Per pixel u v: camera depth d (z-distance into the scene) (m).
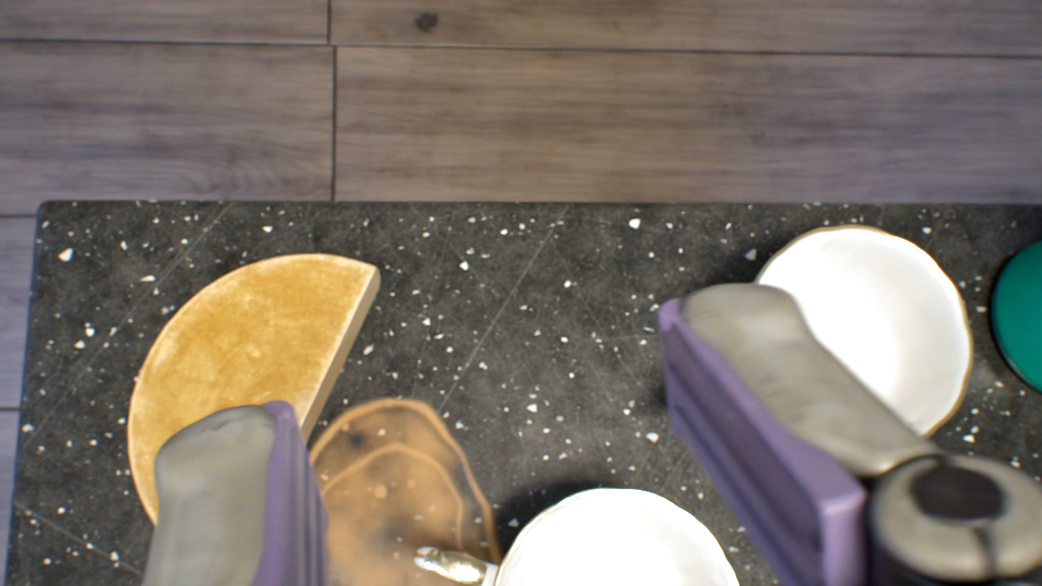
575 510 0.434
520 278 0.493
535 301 0.491
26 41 1.466
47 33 1.471
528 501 0.468
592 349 0.488
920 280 0.448
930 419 0.427
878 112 1.553
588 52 1.537
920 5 1.605
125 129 1.446
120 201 0.488
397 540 0.459
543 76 1.521
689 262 0.502
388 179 1.461
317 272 0.458
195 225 0.486
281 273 0.457
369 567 0.455
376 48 1.509
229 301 0.451
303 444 0.108
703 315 0.106
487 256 0.495
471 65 1.515
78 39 1.473
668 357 0.112
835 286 0.485
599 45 1.541
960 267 0.514
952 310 0.438
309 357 0.446
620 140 1.506
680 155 1.509
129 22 1.486
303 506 0.099
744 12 1.576
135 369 0.467
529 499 0.468
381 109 1.486
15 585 0.441
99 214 0.483
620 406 0.482
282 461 0.099
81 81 1.458
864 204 0.520
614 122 1.512
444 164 1.474
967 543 0.074
